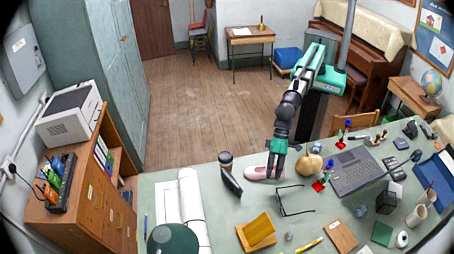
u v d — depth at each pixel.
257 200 0.897
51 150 0.994
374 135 1.146
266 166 0.943
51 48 0.992
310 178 0.964
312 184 0.925
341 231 0.743
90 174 0.978
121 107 1.563
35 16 0.799
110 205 1.130
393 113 2.357
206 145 2.192
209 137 2.273
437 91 1.345
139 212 0.853
